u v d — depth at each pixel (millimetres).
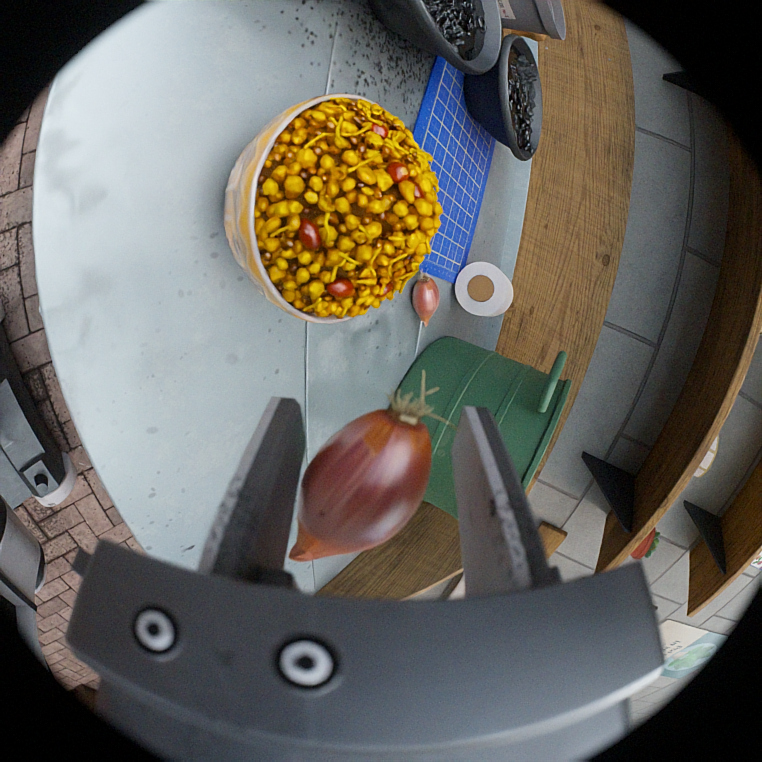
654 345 512
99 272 128
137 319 158
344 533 85
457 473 97
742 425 381
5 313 457
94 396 147
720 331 337
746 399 367
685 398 449
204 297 192
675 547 541
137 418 178
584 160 445
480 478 76
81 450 794
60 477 595
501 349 707
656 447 530
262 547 59
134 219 132
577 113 404
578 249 528
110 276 134
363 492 82
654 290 479
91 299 129
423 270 390
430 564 604
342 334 321
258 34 117
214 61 112
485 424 88
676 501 533
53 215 90
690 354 457
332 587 540
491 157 425
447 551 635
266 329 245
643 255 471
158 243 151
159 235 149
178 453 214
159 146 122
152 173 127
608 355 589
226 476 263
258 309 231
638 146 379
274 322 248
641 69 266
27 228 434
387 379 428
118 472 173
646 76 269
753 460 358
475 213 448
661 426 539
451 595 1103
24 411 479
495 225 541
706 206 328
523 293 633
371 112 133
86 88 64
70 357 128
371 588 547
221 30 98
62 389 128
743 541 285
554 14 189
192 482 233
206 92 122
